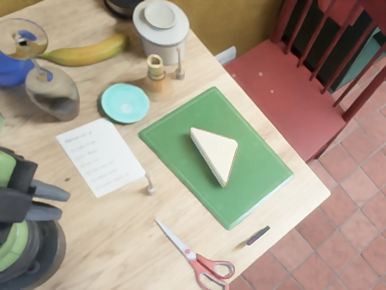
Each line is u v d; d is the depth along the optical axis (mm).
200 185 865
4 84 743
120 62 864
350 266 1788
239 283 1591
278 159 947
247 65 1310
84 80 829
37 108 786
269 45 1356
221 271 850
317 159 1843
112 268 775
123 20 886
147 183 832
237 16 1468
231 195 886
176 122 875
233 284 1582
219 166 845
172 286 808
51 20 830
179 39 834
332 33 1536
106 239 782
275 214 921
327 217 1800
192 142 879
